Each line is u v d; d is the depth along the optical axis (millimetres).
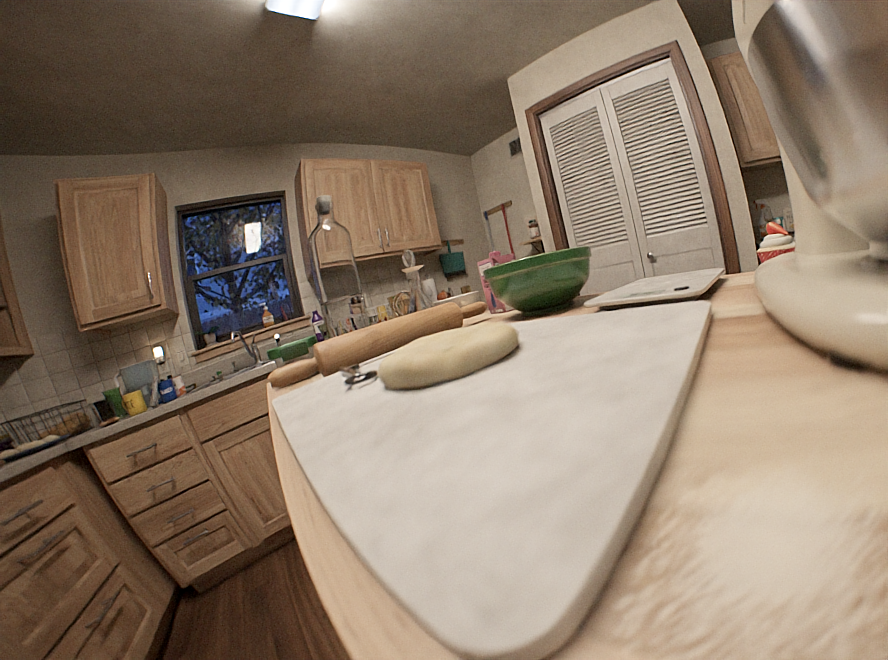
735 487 72
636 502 70
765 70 119
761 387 120
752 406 108
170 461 463
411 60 1216
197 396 632
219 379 949
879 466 53
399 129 1919
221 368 1019
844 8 53
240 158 1074
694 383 143
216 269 1064
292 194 1459
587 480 78
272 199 1381
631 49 1281
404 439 121
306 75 909
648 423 100
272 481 867
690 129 1315
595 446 94
